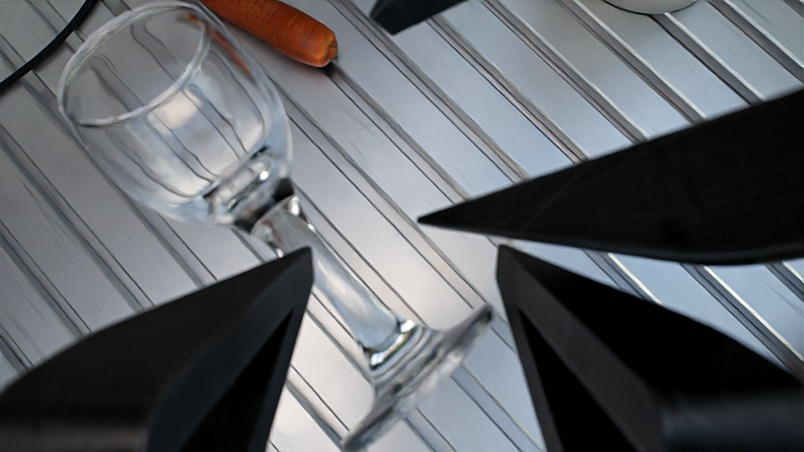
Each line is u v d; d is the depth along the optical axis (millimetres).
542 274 119
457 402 333
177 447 77
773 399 71
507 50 378
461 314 344
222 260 350
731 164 81
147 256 350
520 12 384
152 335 88
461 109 370
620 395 81
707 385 73
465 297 357
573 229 98
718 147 82
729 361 78
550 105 370
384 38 383
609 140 366
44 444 68
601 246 97
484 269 349
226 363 92
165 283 347
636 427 76
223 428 109
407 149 377
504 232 109
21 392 71
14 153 376
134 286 359
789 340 341
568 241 99
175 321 94
